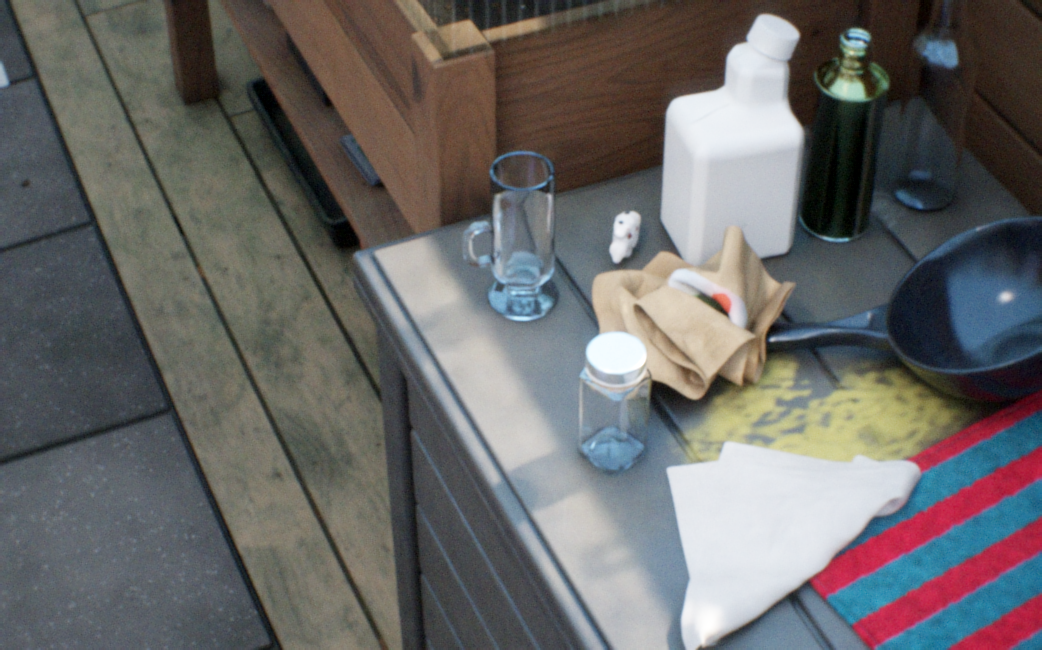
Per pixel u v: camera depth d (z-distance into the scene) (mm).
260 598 2199
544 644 1548
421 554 1884
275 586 2211
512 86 1714
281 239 2683
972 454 1491
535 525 1450
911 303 1579
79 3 3167
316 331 2540
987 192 1751
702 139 1578
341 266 2639
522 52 1693
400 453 1804
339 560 2245
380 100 1868
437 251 1686
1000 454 1491
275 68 2531
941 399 1545
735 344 1511
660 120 1820
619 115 1793
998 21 1836
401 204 1906
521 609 1584
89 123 2900
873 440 1511
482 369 1574
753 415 1533
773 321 1617
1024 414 1525
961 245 1591
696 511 1454
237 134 2877
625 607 1386
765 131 1586
